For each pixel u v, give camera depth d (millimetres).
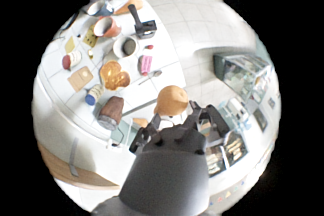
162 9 306
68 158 81
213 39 573
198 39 647
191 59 918
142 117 543
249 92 346
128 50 220
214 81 1216
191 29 537
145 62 258
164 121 546
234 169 572
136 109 500
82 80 187
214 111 72
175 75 331
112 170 270
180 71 316
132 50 223
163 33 184
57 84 96
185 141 65
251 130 775
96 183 70
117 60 246
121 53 195
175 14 366
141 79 332
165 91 123
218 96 1556
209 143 52
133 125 615
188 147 57
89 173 116
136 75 314
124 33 164
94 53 185
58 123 98
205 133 1837
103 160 262
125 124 602
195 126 88
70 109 181
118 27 116
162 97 124
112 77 254
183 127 76
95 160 217
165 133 92
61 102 128
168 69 307
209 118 89
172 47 231
